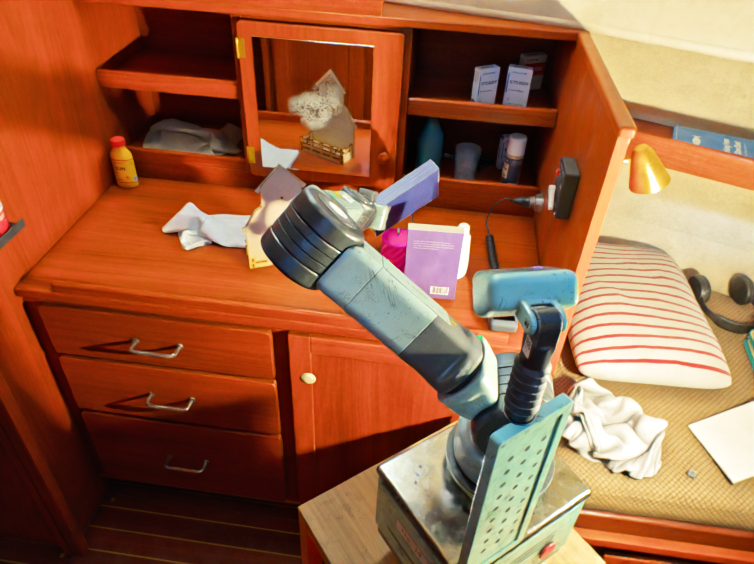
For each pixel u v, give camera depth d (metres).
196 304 1.239
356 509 1.122
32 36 1.250
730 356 1.488
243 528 1.712
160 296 1.239
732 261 1.690
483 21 1.304
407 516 0.885
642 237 1.782
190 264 1.363
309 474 1.555
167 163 1.624
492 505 0.698
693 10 1.155
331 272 0.727
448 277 1.265
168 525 1.710
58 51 1.339
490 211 1.516
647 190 1.082
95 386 1.439
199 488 1.662
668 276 1.532
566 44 1.397
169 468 1.553
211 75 1.565
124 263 1.356
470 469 0.855
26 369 1.351
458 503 0.878
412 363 0.765
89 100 1.477
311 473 1.551
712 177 1.405
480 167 1.660
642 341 1.372
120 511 1.737
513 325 1.212
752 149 1.456
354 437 1.443
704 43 1.184
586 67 1.172
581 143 1.144
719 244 1.693
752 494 1.191
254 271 1.352
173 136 1.697
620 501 1.206
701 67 1.487
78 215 1.485
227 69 1.604
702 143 1.471
